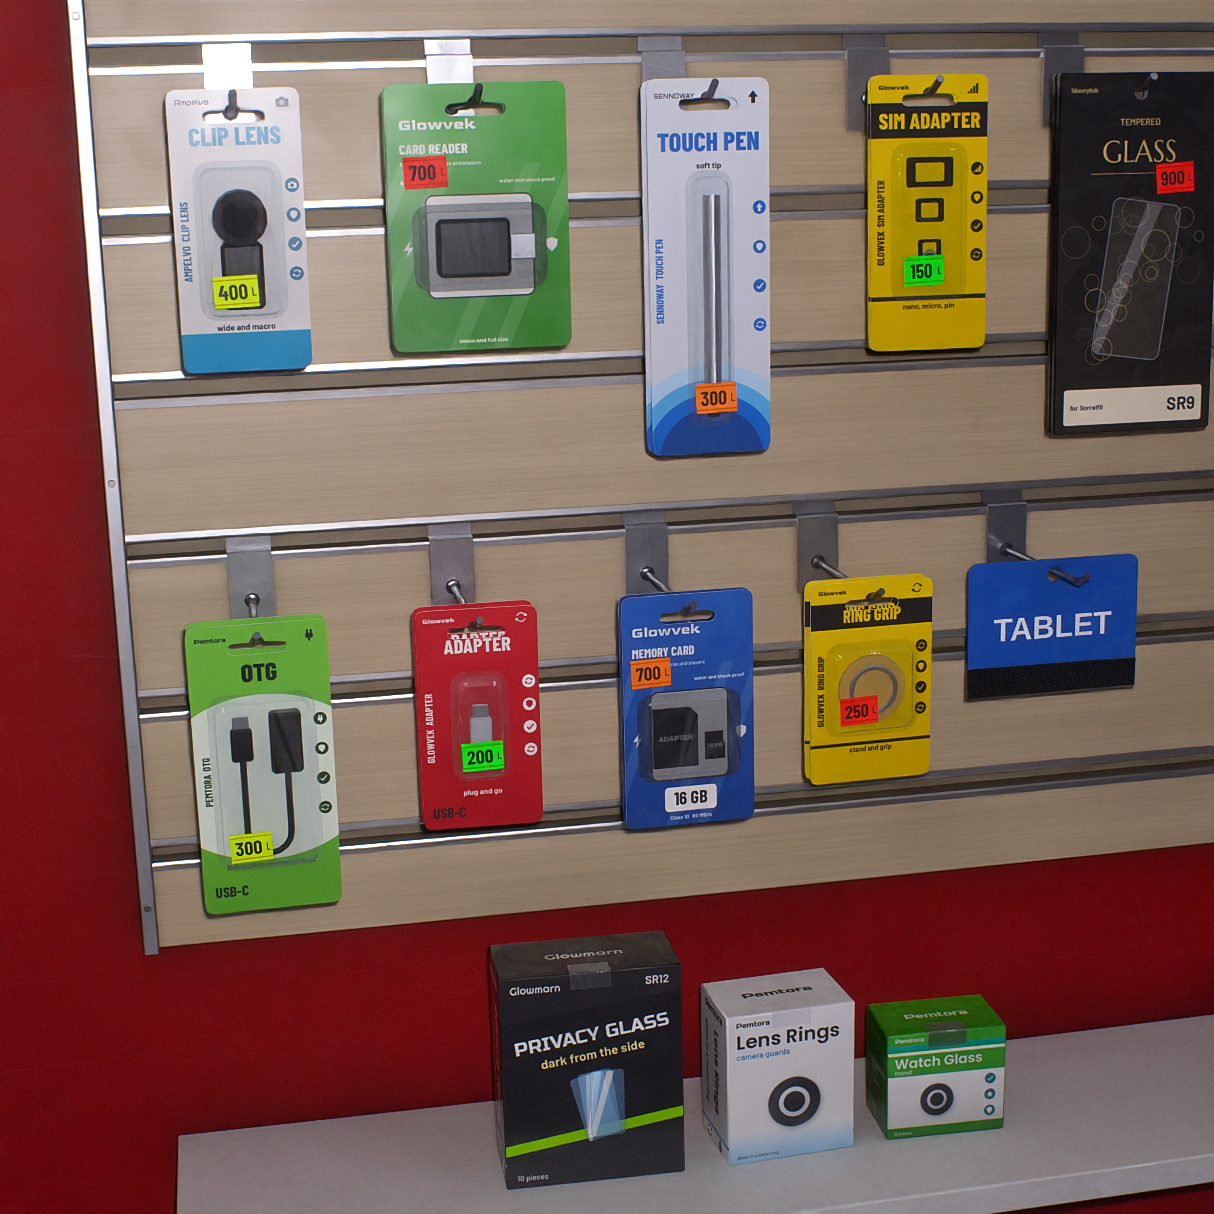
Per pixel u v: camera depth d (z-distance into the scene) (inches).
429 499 42.49
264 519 41.88
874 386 43.90
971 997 45.40
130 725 42.15
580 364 43.04
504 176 37.53
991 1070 44.09
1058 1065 47.47
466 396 42.16
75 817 43.24
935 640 46.09
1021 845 47.10
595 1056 42.05
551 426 42.66
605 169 41.70
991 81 42.92
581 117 41.36
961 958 48.31
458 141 37.21
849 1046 43.28
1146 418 41.15
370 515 42.31
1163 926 49.25
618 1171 42.74
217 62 39.59
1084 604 42.99
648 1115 42.56
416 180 37.21
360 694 43.42
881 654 41.17
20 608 42.03
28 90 39.82
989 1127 44.41
